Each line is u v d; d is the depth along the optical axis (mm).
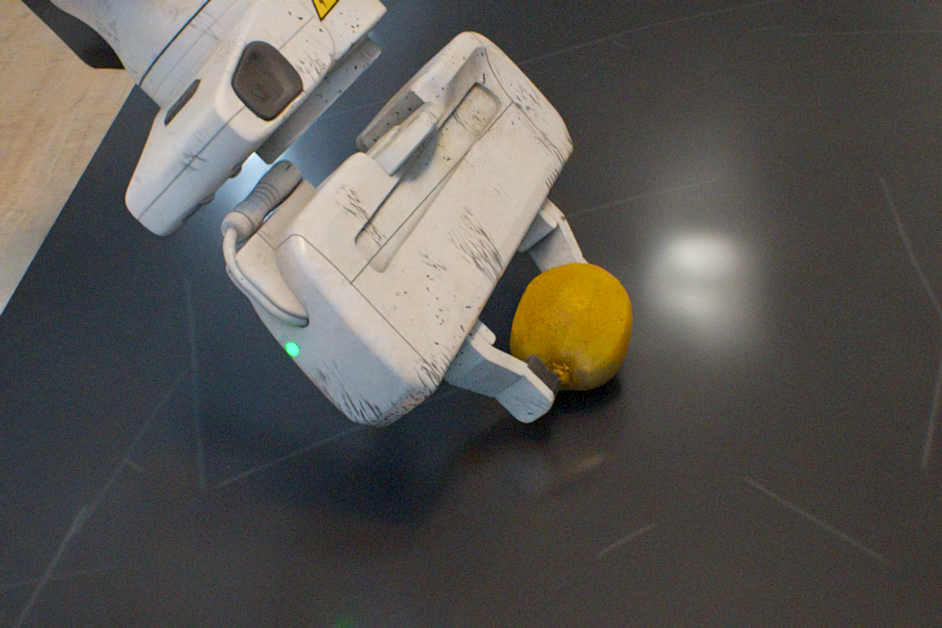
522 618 444
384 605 453
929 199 627
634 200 645
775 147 675
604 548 466
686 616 440
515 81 575
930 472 484
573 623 441
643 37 786
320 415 534
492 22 817
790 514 473
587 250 614
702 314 569
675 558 460
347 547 476
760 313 567
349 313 436
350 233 455
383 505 491
